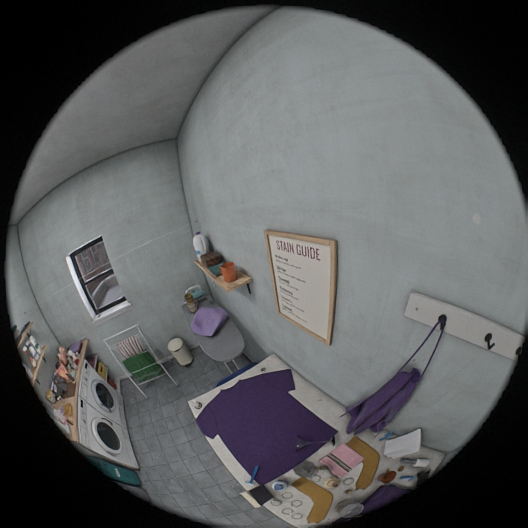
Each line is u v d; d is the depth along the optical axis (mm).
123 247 1428
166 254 1792
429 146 153
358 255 414
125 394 1296
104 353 1348
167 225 1715
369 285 414
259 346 1438
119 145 894
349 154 313
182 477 453
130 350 1399
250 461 446
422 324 295
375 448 363
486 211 96
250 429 650
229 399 855
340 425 586
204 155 942
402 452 218
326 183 405
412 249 284
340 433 538
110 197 1166
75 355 826
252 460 453
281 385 930
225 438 587
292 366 1035
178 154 1515
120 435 574
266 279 864
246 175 670
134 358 1343
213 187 990
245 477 342
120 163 1103
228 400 848
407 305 313
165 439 870
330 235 467
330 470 324
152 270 1720
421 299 277
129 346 1390
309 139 374
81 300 1108
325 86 235
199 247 1338
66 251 886
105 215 1185
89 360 1087
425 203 222
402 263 315
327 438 528
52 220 628
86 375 761
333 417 648
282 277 732
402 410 361
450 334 220
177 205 1724
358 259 418
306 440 546
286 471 373
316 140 360
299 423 658
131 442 630
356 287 453
